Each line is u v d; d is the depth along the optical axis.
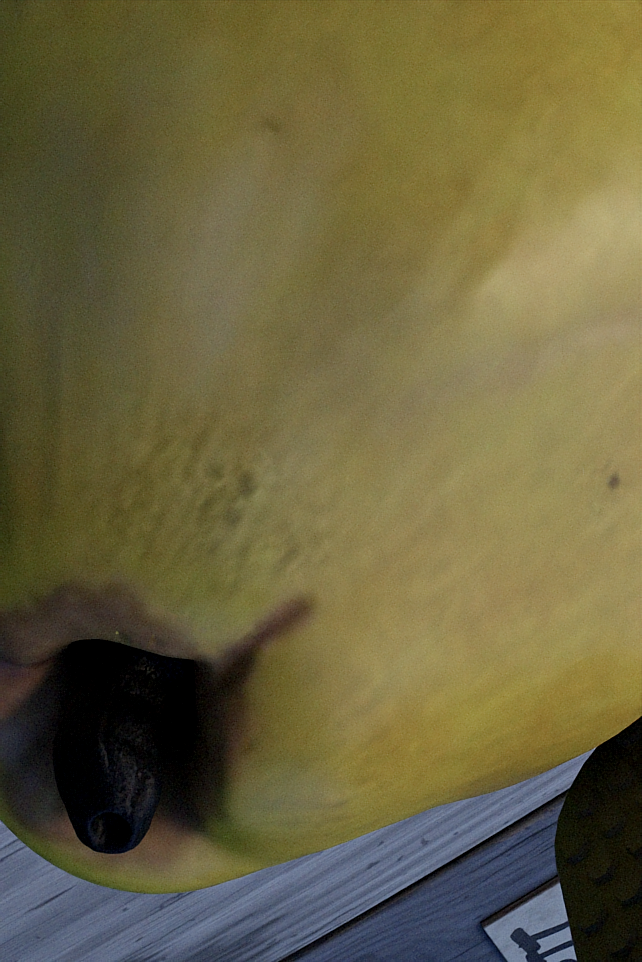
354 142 0.082
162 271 0.081
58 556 0.082
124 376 0.082
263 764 0.083
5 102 0.088
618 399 0.086
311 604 0.083
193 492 0.081
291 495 0.081
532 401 0.084
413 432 0.082
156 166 0.082
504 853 0.559
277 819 0.085
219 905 0.503
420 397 0.082
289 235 0.081
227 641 0.083
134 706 0.086
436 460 0.083
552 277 0.083
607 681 0.094
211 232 0.081
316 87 0.082
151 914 0.491
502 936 0.595
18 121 0.087
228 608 0.081
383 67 0.083
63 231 0.084
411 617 0.085
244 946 0.527
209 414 0.081
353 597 0.084
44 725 0.091
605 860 0.110
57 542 0.082
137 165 0.082
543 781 0.536
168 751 0.092
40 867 0.451
